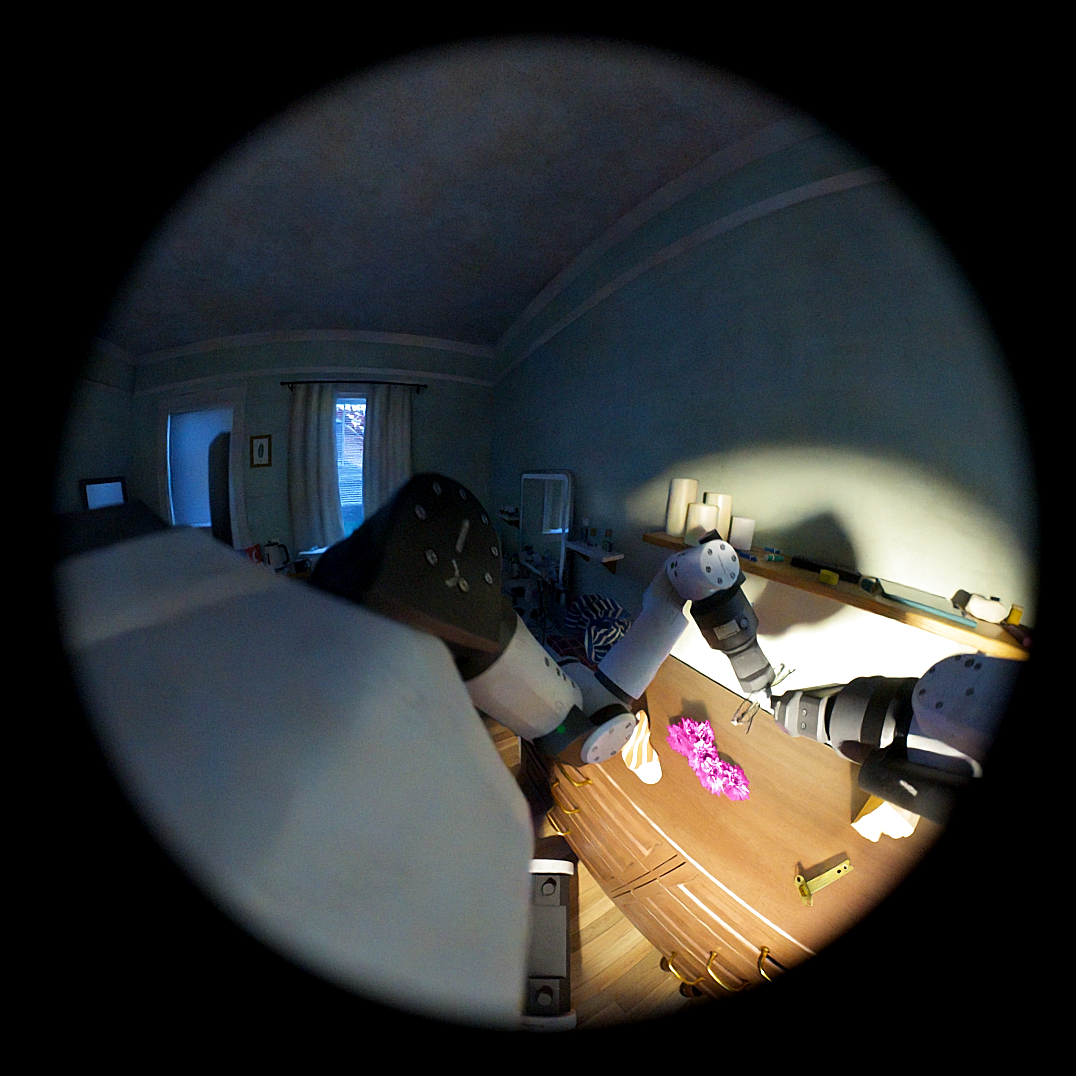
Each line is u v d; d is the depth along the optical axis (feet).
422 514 0.420
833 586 0.899
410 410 5.845
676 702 1.831
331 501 5.186
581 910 1.087
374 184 1.170
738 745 1.273
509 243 2.749
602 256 2.771
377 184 1.187
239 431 3.708
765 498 1.694
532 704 0.631
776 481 1.597
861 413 0.915
